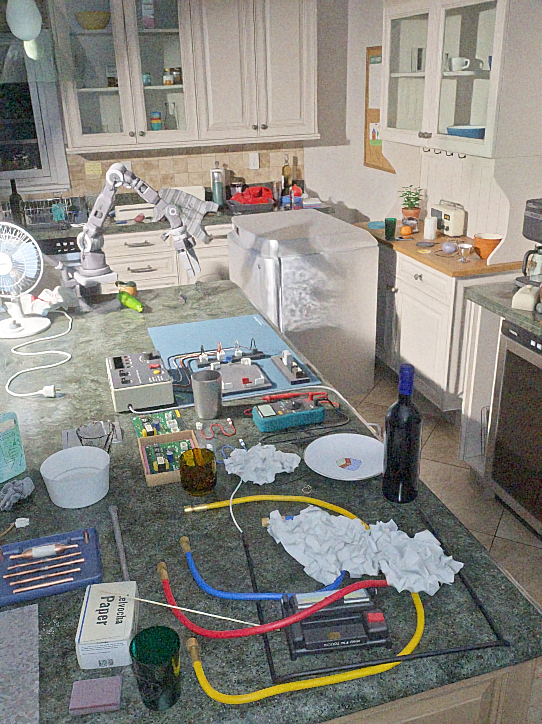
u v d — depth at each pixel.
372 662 0.978
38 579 1.184
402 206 4.239
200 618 1.110
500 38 2.850
